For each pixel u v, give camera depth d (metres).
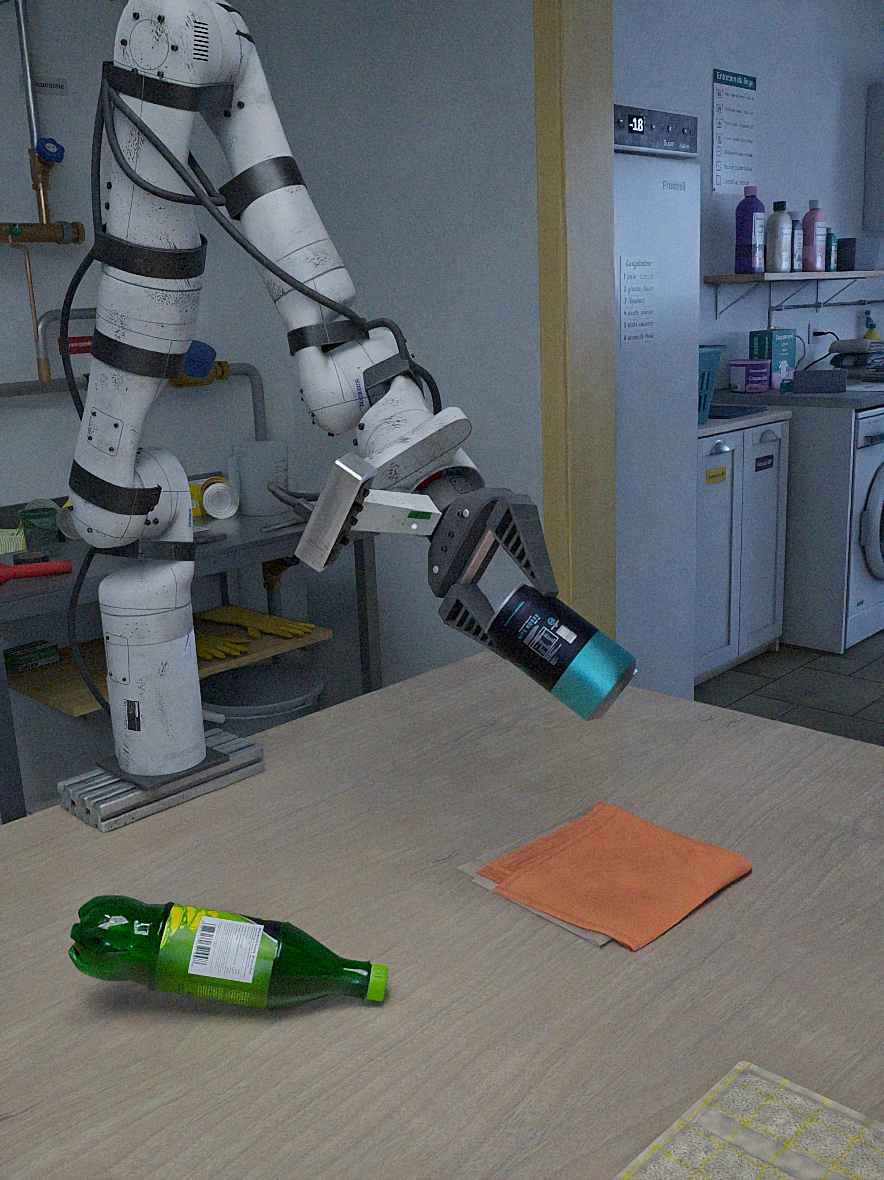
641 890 0.963
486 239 2.322
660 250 2.726
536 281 2.256
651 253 2.702
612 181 2.258
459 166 2.332
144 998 0.855
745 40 4.105
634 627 2.879
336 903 0.981
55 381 2.302
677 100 3.856
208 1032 0.812
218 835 1.118
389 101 2.428
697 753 1.265
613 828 1.077
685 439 2.924
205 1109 0.733
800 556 4.053
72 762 2.563
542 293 2.235
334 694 2.994
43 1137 0.712
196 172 0.978
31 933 0.952
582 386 2.283
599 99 2.193
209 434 2.700
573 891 0.967
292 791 1.212
